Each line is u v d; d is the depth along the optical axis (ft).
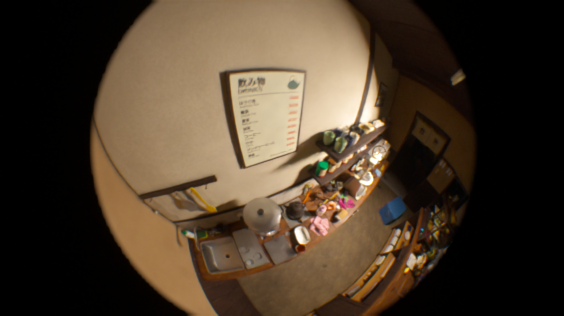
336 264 2.886
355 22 1.002
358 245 3.489
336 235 4.291
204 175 1.465
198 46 0.592
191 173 1.315
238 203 2.315
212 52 0.720
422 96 2.676
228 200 2.081
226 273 1.296
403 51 1.264
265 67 1.106
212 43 0.655
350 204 3.255
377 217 4.602
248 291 1.671
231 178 1.791
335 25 0.999
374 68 2.077
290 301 1.327
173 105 0.774
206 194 1.680
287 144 1.952
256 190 2.347
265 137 1.640
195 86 0.831
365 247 3.245
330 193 3.753
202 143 1.214
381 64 2.154
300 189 3.426
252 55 0.951
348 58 1.525
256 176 2.082
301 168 2.739
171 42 0.362
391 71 2.827
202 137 1.177
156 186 0.973
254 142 1.590
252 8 0.546
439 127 1.889
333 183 4.102
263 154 1.805
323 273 2.589
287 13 0.720
